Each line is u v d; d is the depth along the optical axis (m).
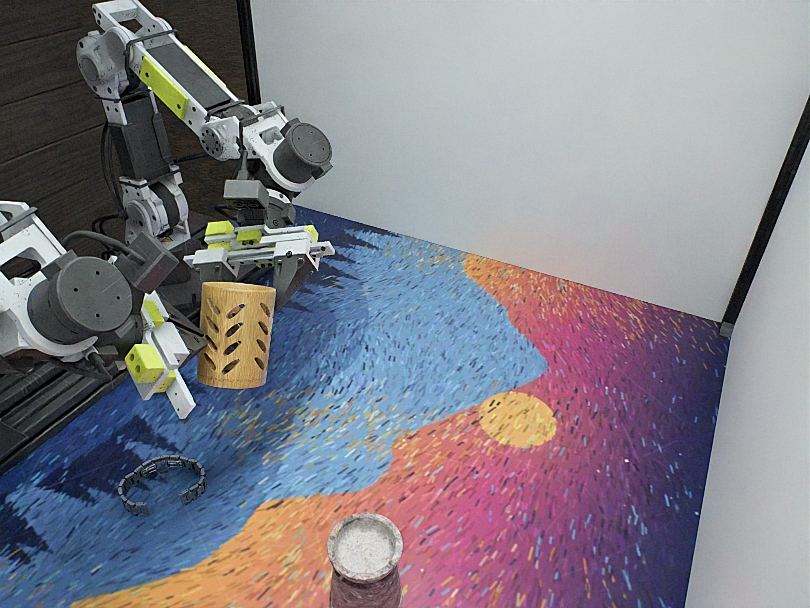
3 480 0.844
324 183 1.416
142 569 0.745
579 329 1.126
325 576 0.741
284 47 1.284
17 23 2.029
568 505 0.826
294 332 1.106
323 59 1.256
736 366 0.926
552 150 1.131
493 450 0.899
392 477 0.858
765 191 1.003
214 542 0.775
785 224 0.892
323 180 1.413
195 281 1.128
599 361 1.057
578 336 1.110
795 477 0.446
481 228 1.284
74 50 2.226
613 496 0.838
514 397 0.985
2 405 0.906
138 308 0.611
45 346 0.505
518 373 1.030
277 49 1.294
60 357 0.562
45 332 0.501
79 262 0.495
